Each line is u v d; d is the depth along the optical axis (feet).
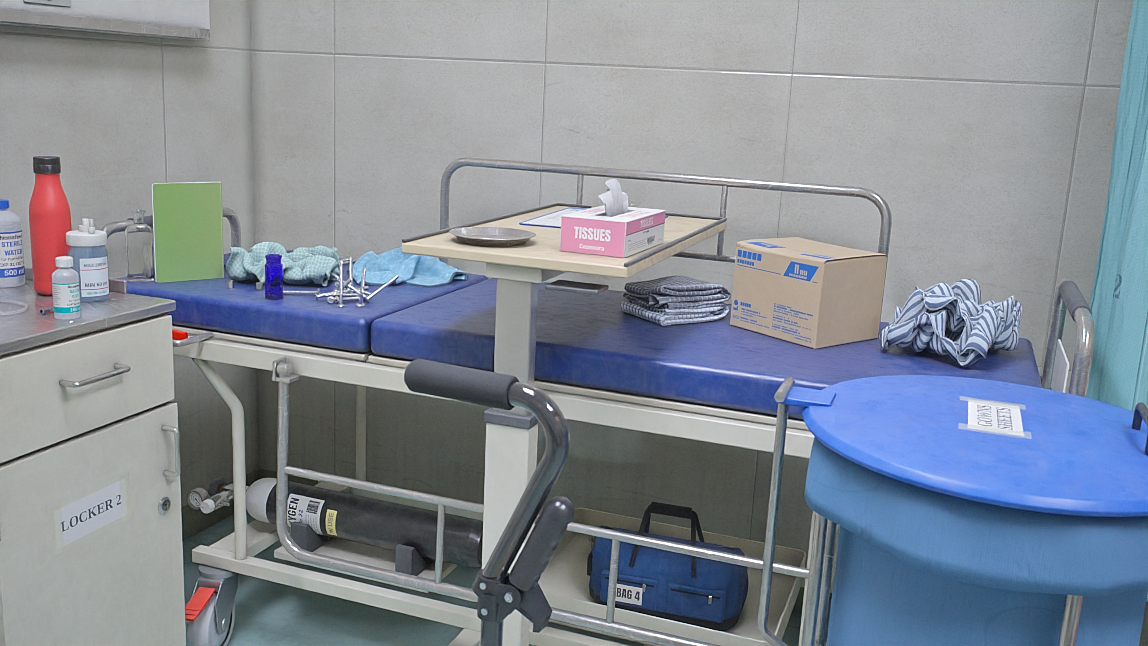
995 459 3.673
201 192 7.338
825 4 7.536
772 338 6.516
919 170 7.524
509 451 5.810
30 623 5.666
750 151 7.922
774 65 7.742
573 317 6.830
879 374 5.784
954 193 7.470
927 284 7.652
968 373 5.900
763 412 5.718
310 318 6.636
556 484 9.044
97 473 5.992
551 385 6.132
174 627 6.786
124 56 7.932
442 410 9.308
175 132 8.539
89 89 7.656
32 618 5.675
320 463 9.890
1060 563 3.470
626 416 5.918
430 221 8.994
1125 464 3.690
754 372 5.716
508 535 4.080
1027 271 7.398
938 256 7.589
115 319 6.006
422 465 9.491
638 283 7.049
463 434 9.278
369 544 7.415
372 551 7.603
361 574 6.580
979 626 3.740
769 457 8.324
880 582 3.978
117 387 6.076
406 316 6.623
